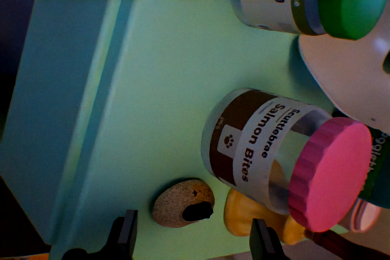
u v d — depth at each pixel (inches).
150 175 10.00
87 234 9.23
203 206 10.17
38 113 10.68
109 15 8.53
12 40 19.57
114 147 8.96
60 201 9.17
